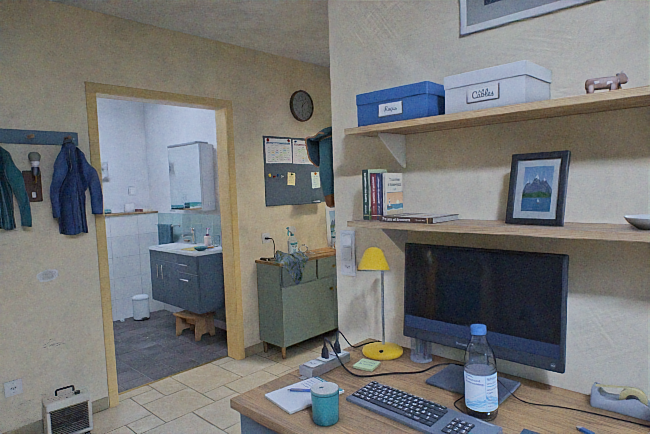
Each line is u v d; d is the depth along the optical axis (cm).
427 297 160.1
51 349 271.9
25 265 260.9
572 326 143.6
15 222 256.7
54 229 271.2
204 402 300.4
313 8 291.1
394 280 189.2
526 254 136.7
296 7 288.5
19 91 256.2
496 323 143.2
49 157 268.1
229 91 358.2
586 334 141.0
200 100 338.2
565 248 143.1
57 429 256.0
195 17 299.5
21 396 261.4
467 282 149.7
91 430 270.1
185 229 487.0
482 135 158.4
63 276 275.5
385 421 128.2
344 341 211.6
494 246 158.7
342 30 197.2
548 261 132.4
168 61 320.4
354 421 128.7
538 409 131.9
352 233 201.7
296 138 410.1
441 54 166.4
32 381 265.2
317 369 159.2
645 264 129.0
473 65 158.5
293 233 394.9
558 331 130.8
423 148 174.7
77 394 263.6
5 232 253.4
